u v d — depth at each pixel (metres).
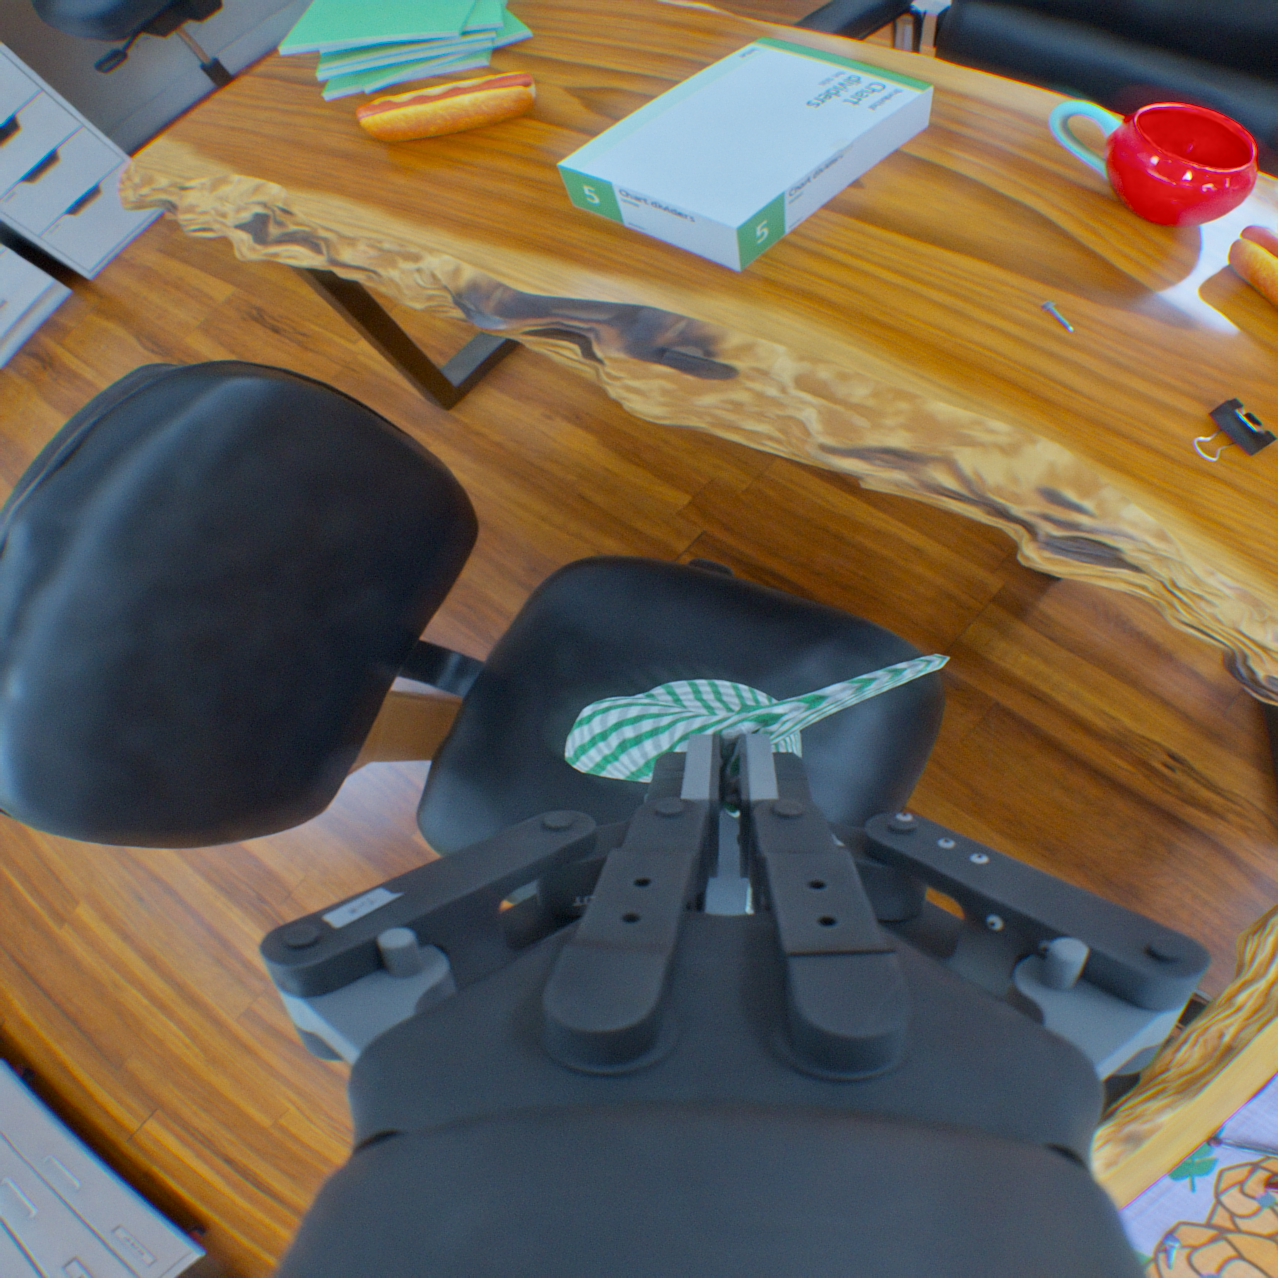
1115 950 0.086
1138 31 0.547
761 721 0.173
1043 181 0.452
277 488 0.446
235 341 1.506
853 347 0.453
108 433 0.369
